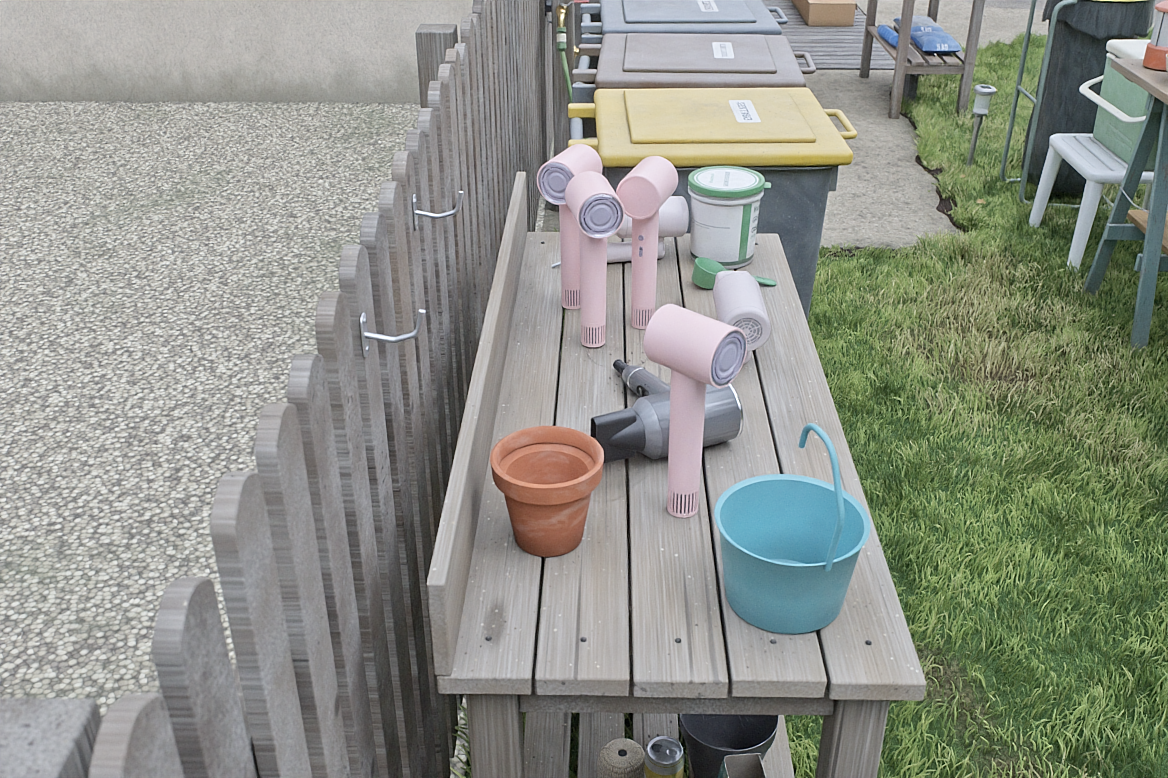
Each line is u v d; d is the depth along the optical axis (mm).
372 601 1318
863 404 3216
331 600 1141
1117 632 2403
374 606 1330
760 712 1238
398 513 1507
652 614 1250
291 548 979
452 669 1170
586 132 2697
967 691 2272
